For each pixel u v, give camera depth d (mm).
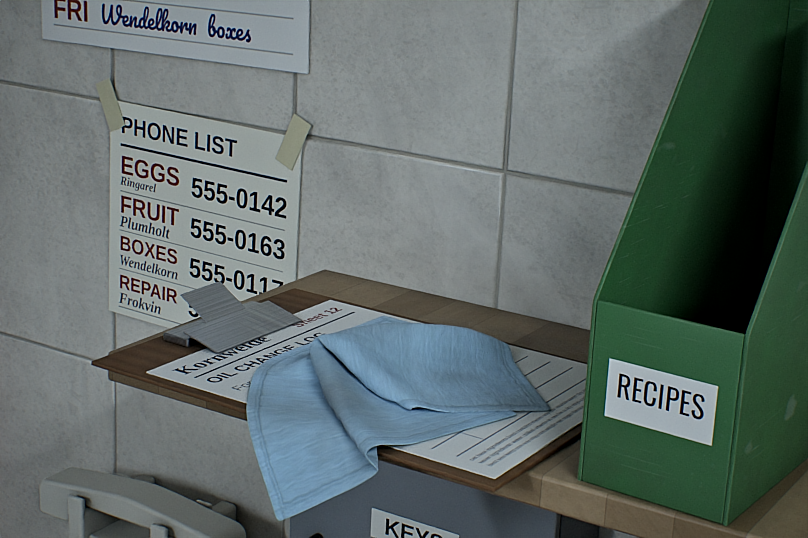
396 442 926
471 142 1197
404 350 1047
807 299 890
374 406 979
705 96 941
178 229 1370
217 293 1135
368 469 917
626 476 884
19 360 1524
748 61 987
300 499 942
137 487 1372
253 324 1119
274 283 1326
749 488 872
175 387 1007
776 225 1063
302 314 1162
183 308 1388
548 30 1141
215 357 1063
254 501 1398
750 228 1049
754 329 826
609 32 1116
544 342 1139
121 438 1471
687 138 931
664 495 872
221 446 1405
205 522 1328
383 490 1208
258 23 1275
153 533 1322
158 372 1029
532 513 1139
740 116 994
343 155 1263
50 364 1502
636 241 900
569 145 1152
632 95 1117
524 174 1180
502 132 1180
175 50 1328
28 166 1459
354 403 966
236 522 1336
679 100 910
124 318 1435
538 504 913
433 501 1185
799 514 872
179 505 1349
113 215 1408
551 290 1187
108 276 1434
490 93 1178
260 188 1311
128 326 1434
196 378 1022
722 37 945
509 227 1195
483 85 1180
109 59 1375
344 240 1281
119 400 1462
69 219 1445
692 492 861
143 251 1398
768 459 889
